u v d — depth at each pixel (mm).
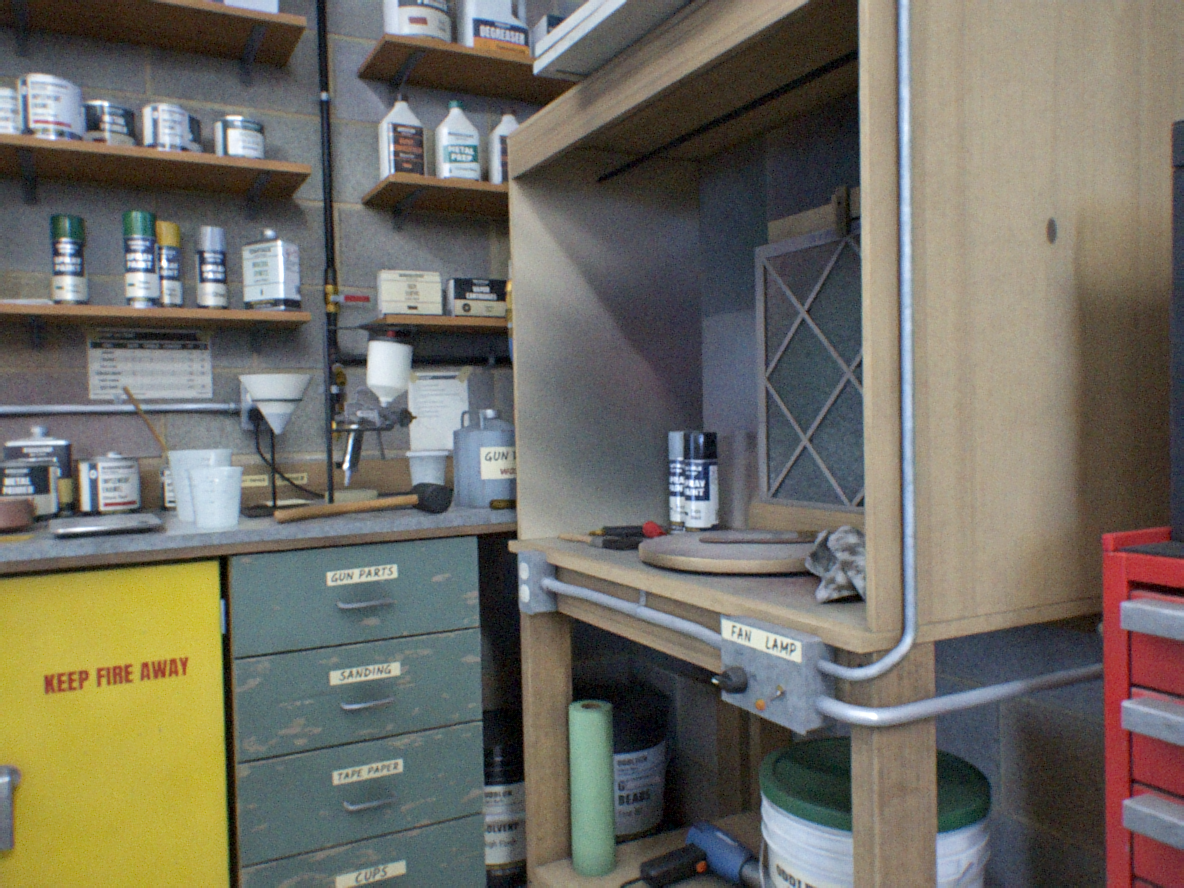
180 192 2200
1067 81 1131
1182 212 914
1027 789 1593
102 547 1582
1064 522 1144
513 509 1942
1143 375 1207
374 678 1807
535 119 1709
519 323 1829
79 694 1603
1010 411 1097
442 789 1873
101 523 1678
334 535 1756
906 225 996
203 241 2151
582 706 1833
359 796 1798
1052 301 1127
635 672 2742
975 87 1061
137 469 1958
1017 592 1108
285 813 1737
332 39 2351
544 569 1686
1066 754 1527
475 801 1906
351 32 2367
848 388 1616
